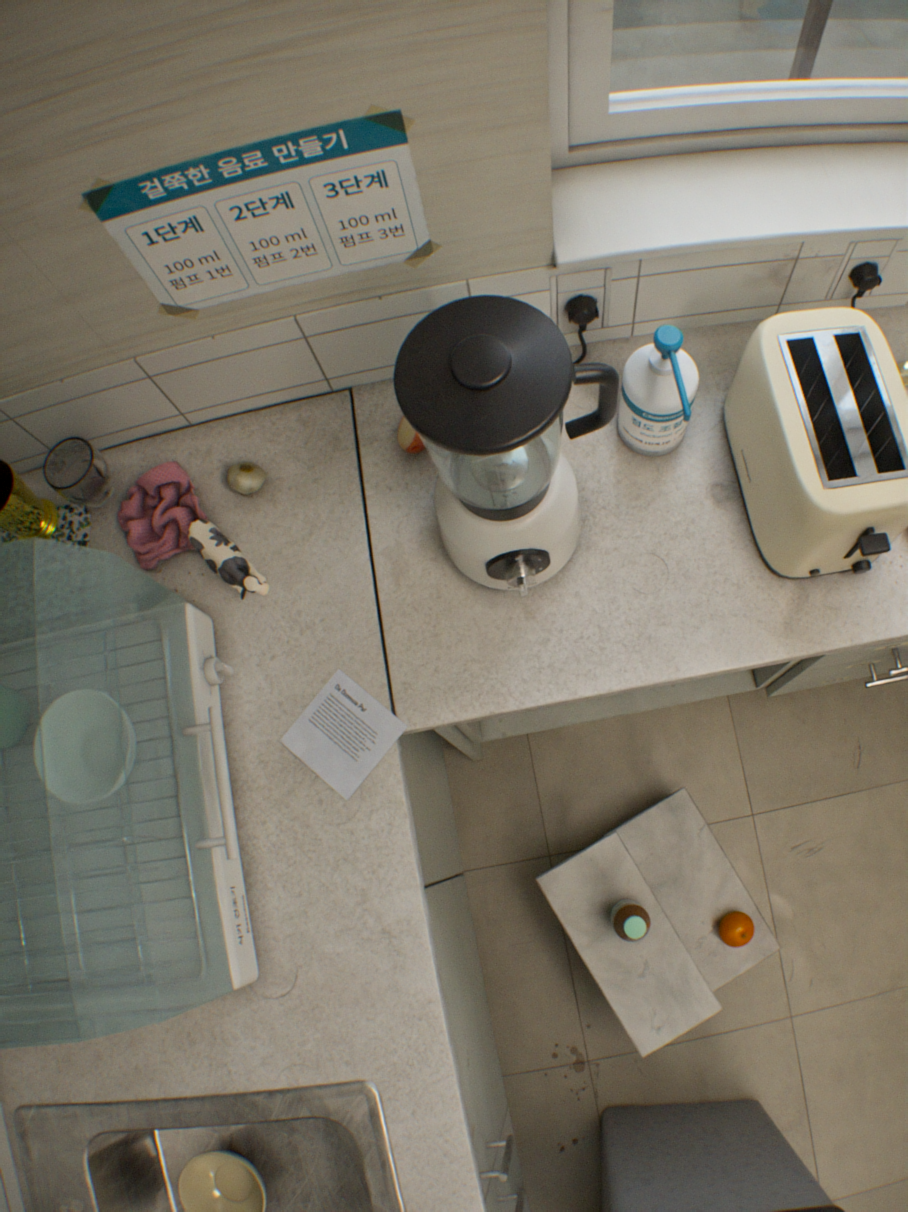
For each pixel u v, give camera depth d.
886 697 1.865
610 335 1.068
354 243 0.806
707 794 1.830
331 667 1.000
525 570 0.916
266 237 0.764
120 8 0.477
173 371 0.937
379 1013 0.926
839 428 0.855
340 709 0.990
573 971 1.763
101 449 1.072
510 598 1.013
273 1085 0.909
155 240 0.724
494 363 0.655
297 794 0.972
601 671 0.996
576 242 0.883
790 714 1.860
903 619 1.005
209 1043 0.918
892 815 1.816
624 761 1.845
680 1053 1.728
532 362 0.669
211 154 0.641
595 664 0.998
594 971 1.477
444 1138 0.898
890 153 0.911
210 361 0.938
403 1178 0.889
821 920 1.776
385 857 0.959
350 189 0.728
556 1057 1.729
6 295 0.730
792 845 1.807
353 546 1.027
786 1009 1.742
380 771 0.977
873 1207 1.651
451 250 0.853
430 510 1.035
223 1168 1.037
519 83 0.642
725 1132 1.494
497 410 0.661
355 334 0.958
